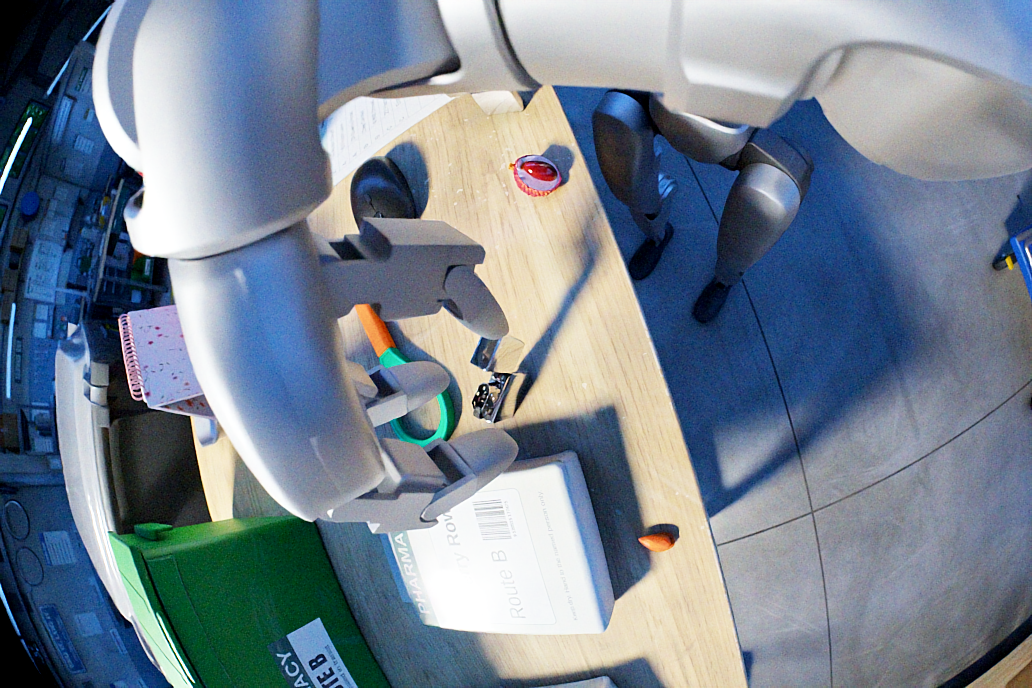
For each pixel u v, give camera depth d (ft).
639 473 0.801
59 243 5.697
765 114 0.178
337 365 0.255
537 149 0.961
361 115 1.190
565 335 0.881
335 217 1.148
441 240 0.373
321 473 0.253
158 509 1.455
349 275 0.298
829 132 3.360
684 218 3.709
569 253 0.901
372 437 0.303
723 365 3.456
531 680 0.789
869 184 3.193
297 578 0.842
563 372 0.872
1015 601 1.692
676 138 1.416
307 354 0.230
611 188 2.171
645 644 0.734
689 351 3.557
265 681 0.504
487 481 0.507
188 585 0.480
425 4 0.177
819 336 3.230
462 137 1.035
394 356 0.953
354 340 1.053
